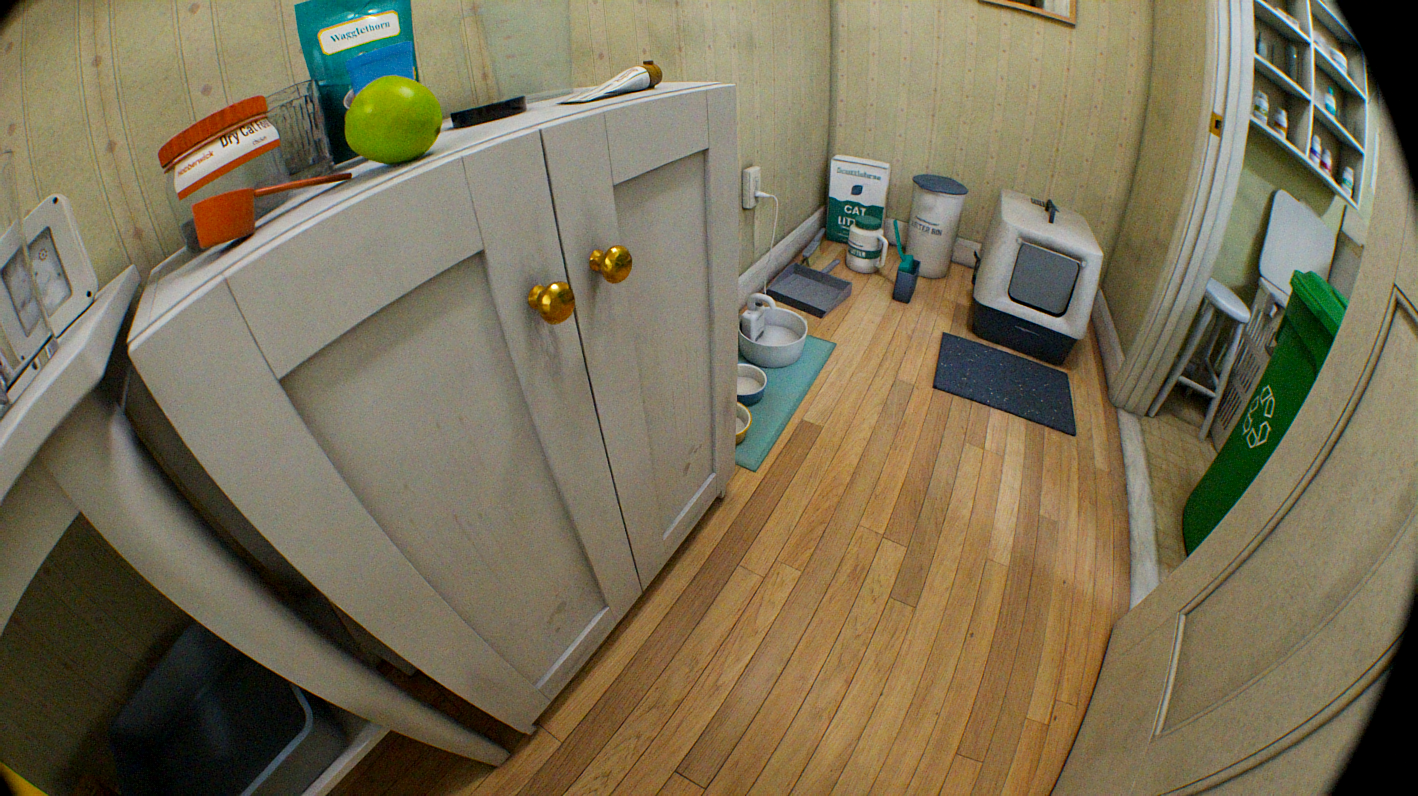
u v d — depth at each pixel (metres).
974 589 0.768
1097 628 0.630
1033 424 1.070
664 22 0.813
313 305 0.222
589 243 0.402
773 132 1.378
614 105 0.377
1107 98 0.998
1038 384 1.173
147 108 0.211
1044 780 0.450
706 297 0.629
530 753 0.618
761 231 1.537
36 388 0.079
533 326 0.381
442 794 0.545
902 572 0.824
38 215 0.097
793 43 1.289
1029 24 1.029
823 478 1.022
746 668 0.723
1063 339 1.169
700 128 0.474
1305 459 0.194
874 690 0.660
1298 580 0.145
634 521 0.651
